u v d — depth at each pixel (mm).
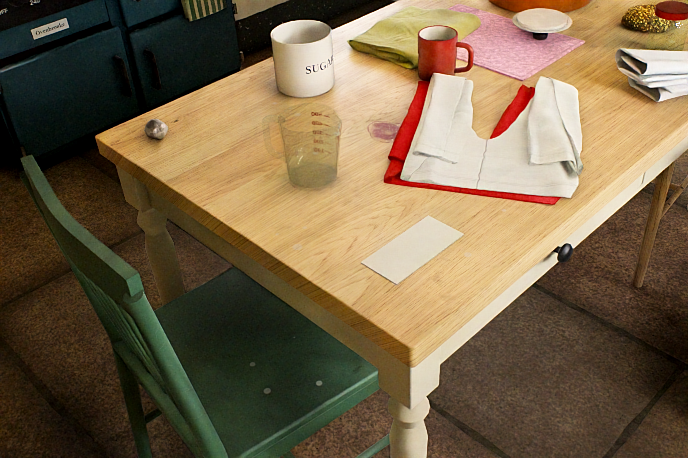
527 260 1070
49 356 2000
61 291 2207
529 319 2018
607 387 1821
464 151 1277
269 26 3484
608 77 1472
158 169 1290
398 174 1235
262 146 1333
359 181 1229
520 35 1640
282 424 1227
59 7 2494
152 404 1853
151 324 933
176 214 1387
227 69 3073
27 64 2465
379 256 1071
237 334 1396
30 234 2439
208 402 1271
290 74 1439
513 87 1459
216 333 1401
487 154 1262
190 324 1423
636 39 1602
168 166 1296
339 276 1045
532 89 1408
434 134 1291
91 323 2093
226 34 2994
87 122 2714
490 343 1956
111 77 2707
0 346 2043
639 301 2049
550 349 1928
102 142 1378
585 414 1761
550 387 1830
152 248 1532
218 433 1219
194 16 2777
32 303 2172
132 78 2775
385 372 1045
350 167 1264
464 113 1355
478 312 1024
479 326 1147
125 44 2732
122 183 1454
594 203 1165
